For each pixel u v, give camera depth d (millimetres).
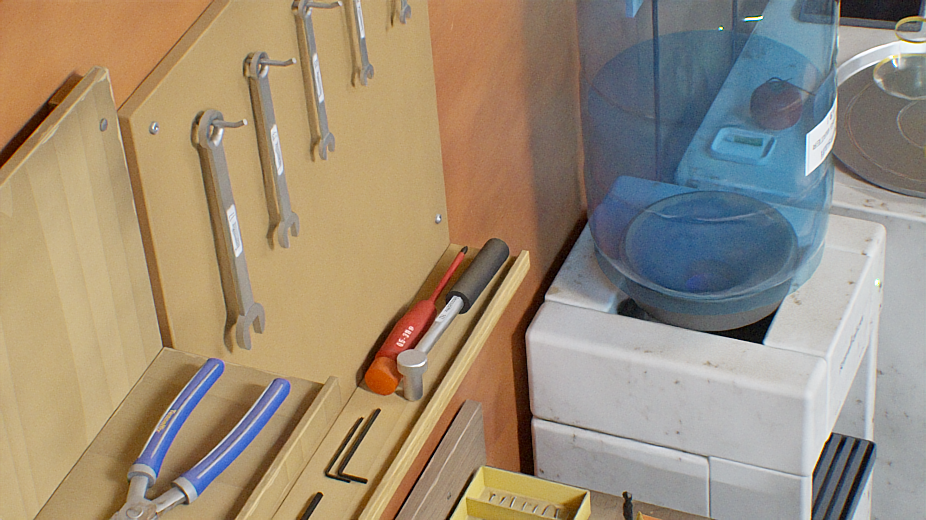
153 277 1781
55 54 1604
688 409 2556
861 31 3133
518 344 2650
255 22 1845
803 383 2485
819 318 2565
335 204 2058
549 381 2615
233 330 1914
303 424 1674
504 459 2682
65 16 1607
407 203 2215
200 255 1833
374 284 2177
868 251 2651
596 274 2653
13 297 1555
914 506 3102
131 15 1691
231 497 1636
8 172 1526
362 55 2016
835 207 2854
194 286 1833
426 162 2240
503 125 2466
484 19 2355
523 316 2647
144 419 1707
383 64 2098
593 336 2570
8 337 1559
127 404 1721
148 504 1620
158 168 1741
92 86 1599
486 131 2421
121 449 1684
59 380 1633
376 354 2179
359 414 2154
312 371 2081
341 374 2144
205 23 1778
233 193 1866
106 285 1670
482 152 2422
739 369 2510
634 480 2657
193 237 1816
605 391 2590
